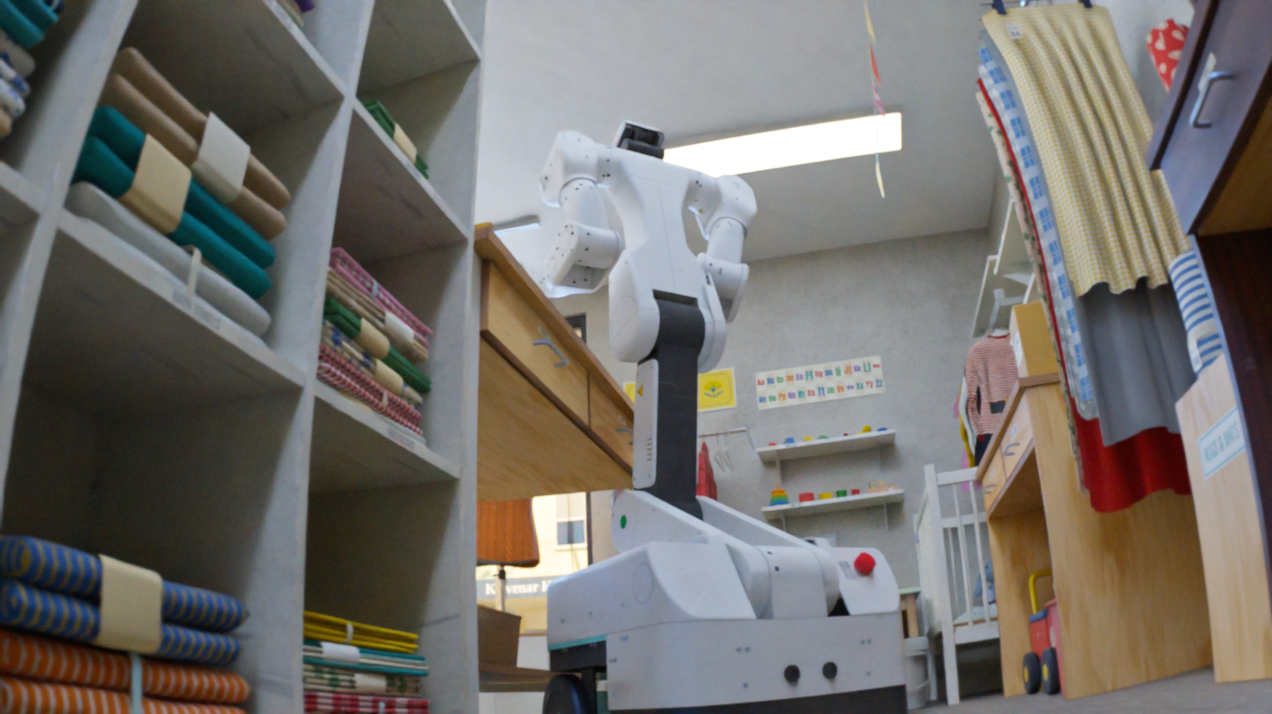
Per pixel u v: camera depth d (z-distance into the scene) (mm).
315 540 1278
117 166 666
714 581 1357
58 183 554
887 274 4505
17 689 473
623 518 1799
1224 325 958
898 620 1463
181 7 841
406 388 1198
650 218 2014
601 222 1884
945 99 3436
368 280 1129
